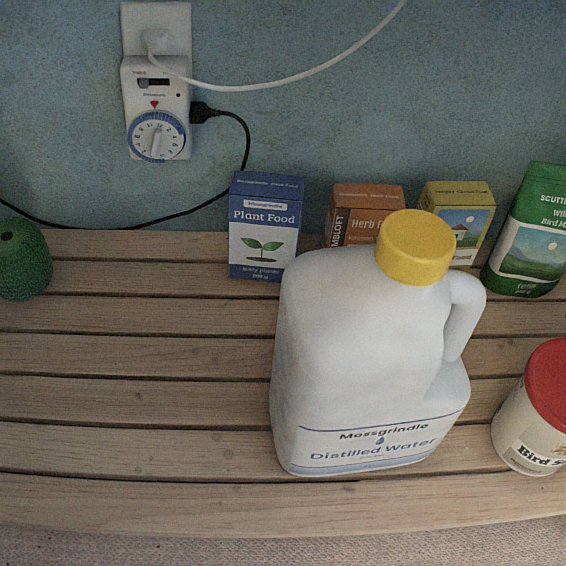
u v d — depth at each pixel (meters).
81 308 0.583
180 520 0.445
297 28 0.534
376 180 0.688
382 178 0.686
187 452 0.487
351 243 0.573
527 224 0.571
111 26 0.519
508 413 0.484
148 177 0.667
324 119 0.618
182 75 0.490
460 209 0.559
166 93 0.542
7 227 0.556
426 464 0.497
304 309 0.360
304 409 0.385
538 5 0.516
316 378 0.351
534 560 0.564
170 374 0.540
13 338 0.549
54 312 0.576
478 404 0.544
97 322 0.573
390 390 0.368
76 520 0.434
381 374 0.350
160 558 0.544
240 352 0.565
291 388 0.384
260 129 0.624
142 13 0.507
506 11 0.522
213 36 0.536
